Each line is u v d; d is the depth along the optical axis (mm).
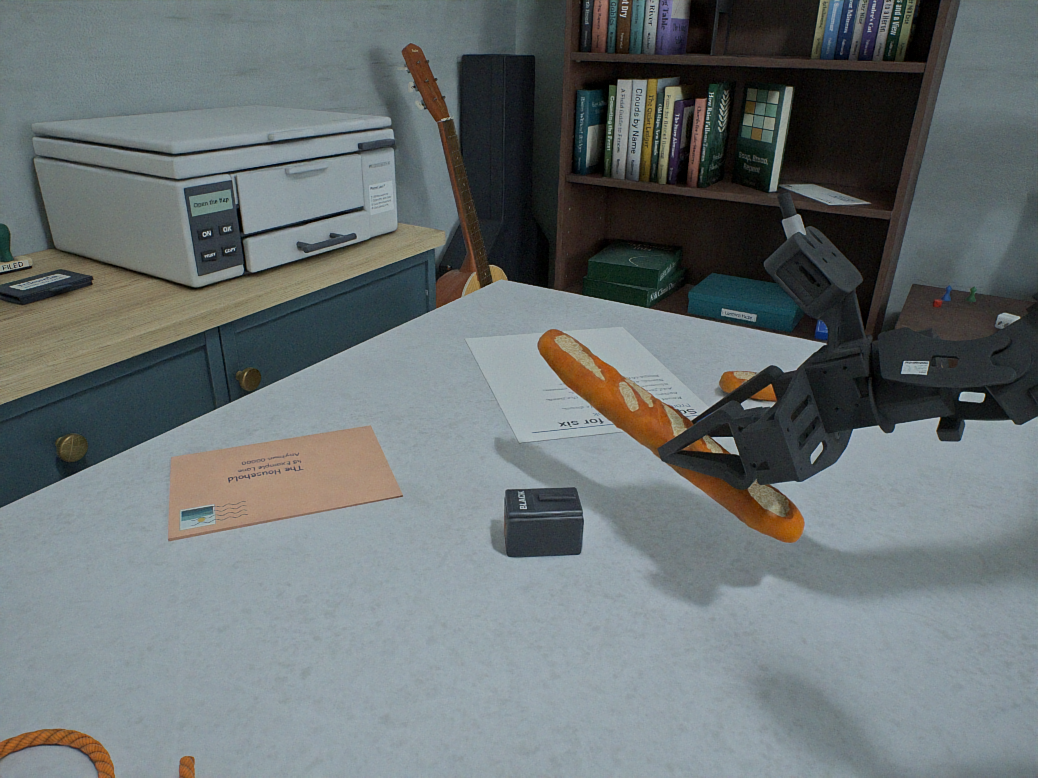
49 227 1254
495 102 2053
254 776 402
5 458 830
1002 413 436
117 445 945
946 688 463
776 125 1782
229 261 1081
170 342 949
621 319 1051
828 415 470
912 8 1548
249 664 472
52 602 520
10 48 1144
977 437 756
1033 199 1786
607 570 560
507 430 754
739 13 1940
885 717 443
